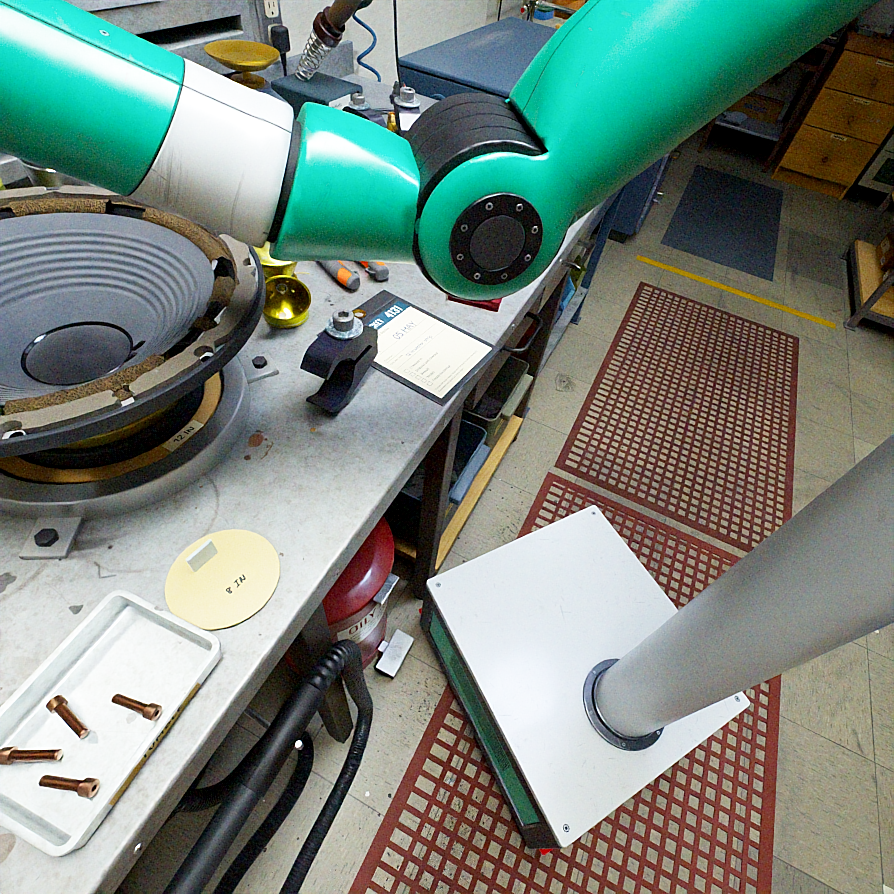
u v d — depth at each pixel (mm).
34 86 217
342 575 893
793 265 2797
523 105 297
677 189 3269
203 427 442
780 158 3560
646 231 2835
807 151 3393
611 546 1144
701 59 254
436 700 1175
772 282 2644
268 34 914
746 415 1946
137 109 233
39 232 428
